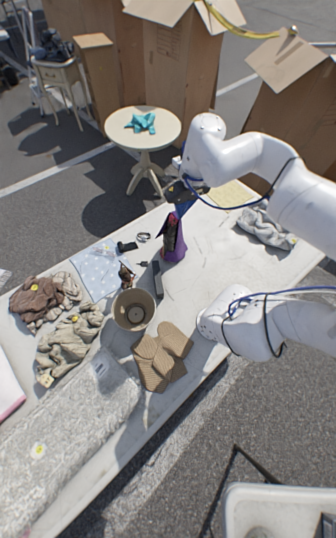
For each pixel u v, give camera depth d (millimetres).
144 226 1043
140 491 1099
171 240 800
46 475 556
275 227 1032
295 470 1153
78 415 626
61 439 598
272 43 1339
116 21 2275
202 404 1285
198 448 1187
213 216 1087
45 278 819
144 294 786
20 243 1849
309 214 287
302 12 6127
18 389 662
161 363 714
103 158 2493
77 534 1019
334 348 318
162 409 667
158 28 1904
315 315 358
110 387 652
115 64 2611
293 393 1329
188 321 806
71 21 3575
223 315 508
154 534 1026
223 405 1286
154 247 979
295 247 997
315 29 5262
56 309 804
